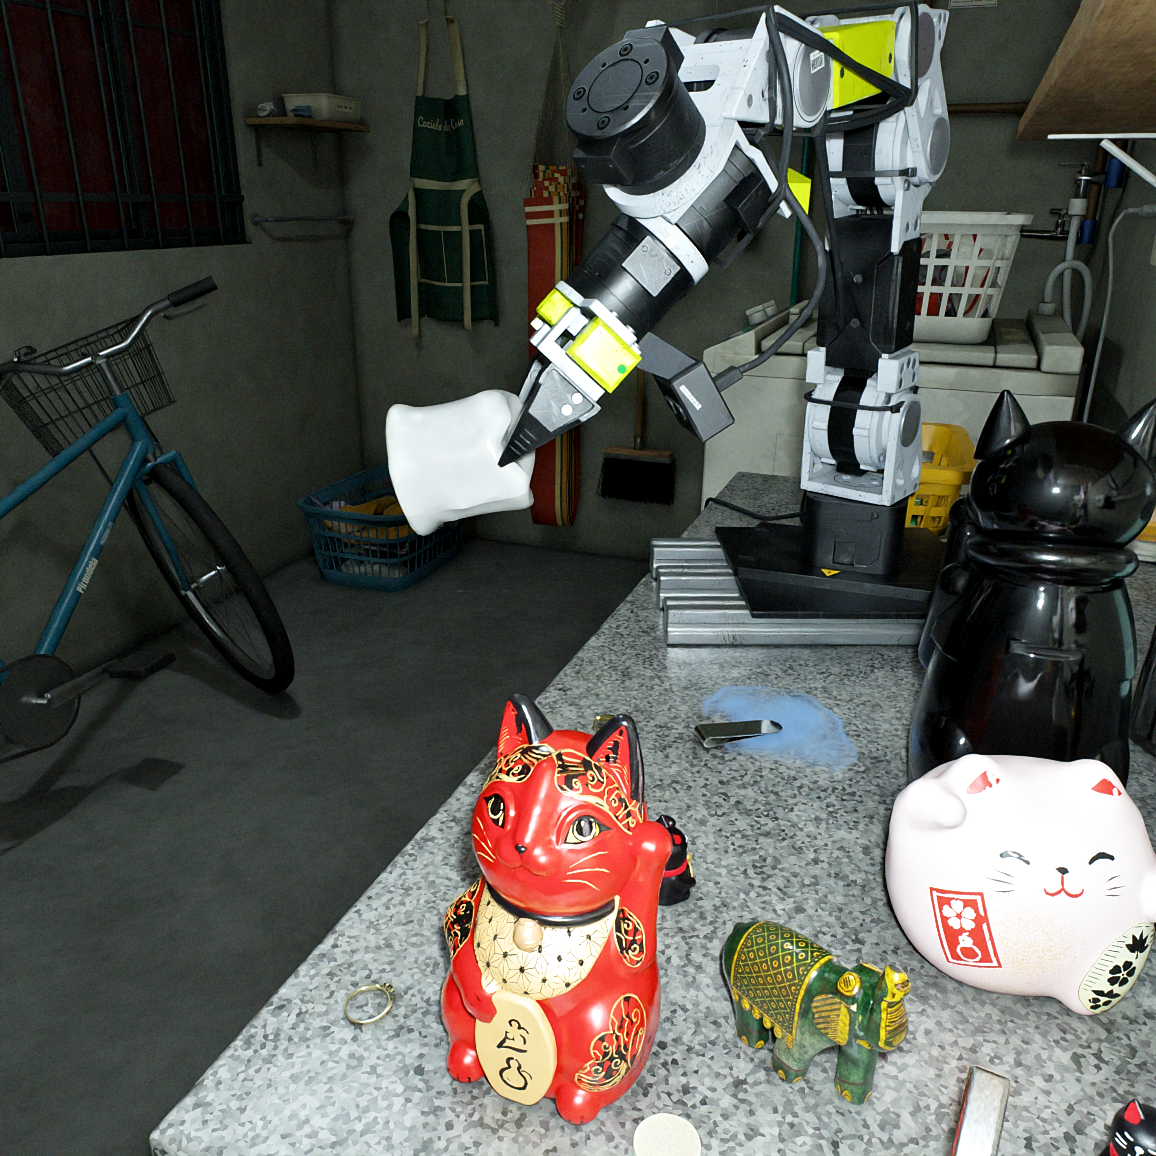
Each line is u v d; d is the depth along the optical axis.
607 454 3.242
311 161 3.162
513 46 2.977
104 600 2.608
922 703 0.542
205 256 2.781
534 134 3.045
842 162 0.674
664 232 0.509
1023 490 0.476
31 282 2.275
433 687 2.518
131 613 2.704
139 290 2.576
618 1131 0.366
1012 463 0.482
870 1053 0.368
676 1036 0.408
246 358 3.001
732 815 0.554
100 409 2.336
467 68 3.050
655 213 0.493
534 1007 0.356
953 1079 0.389
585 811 0.348
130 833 1.933
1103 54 0.432
